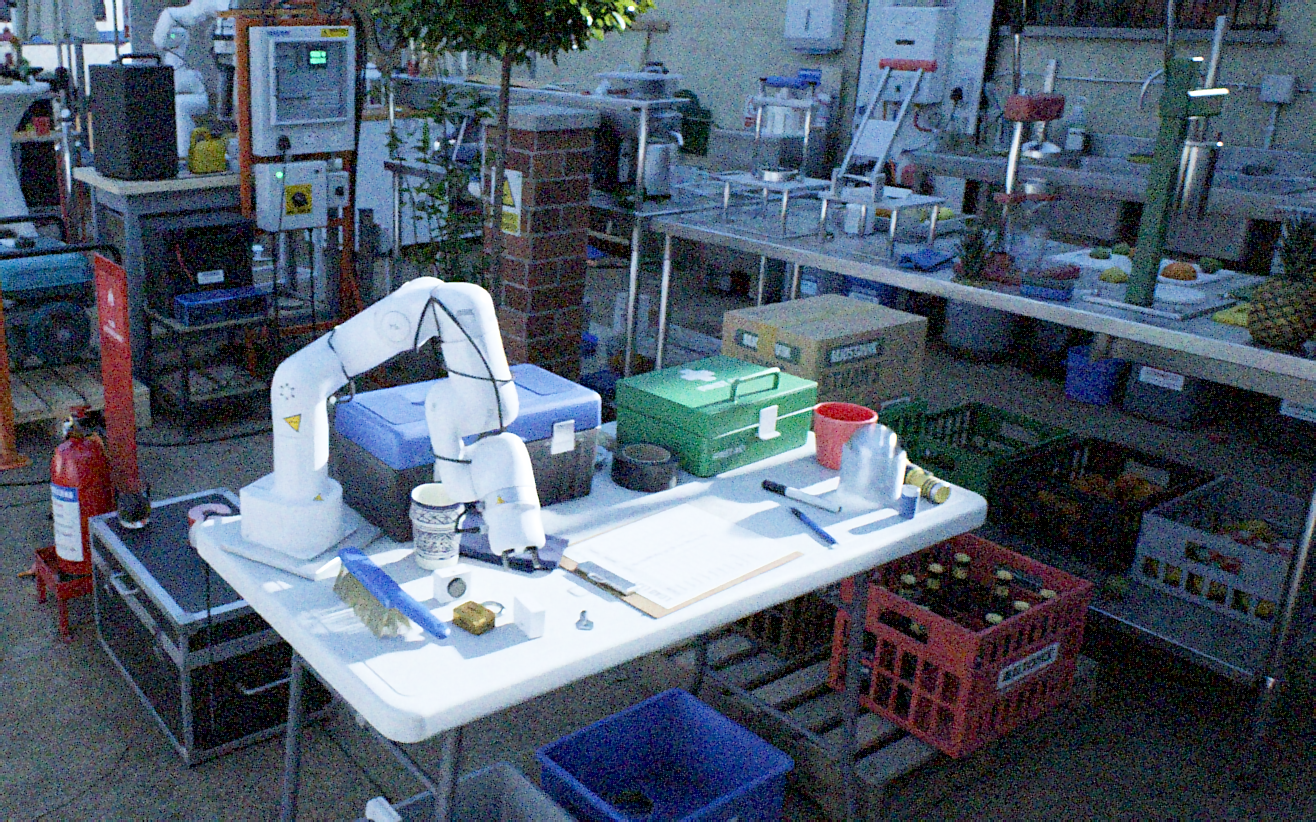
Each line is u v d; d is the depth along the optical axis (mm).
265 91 4438
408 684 1406
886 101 5650
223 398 4306
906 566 2516
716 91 6712
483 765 2435
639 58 7195
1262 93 4397
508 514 1554
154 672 2525
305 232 7393
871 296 5455
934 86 5401
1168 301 2489
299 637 1538
